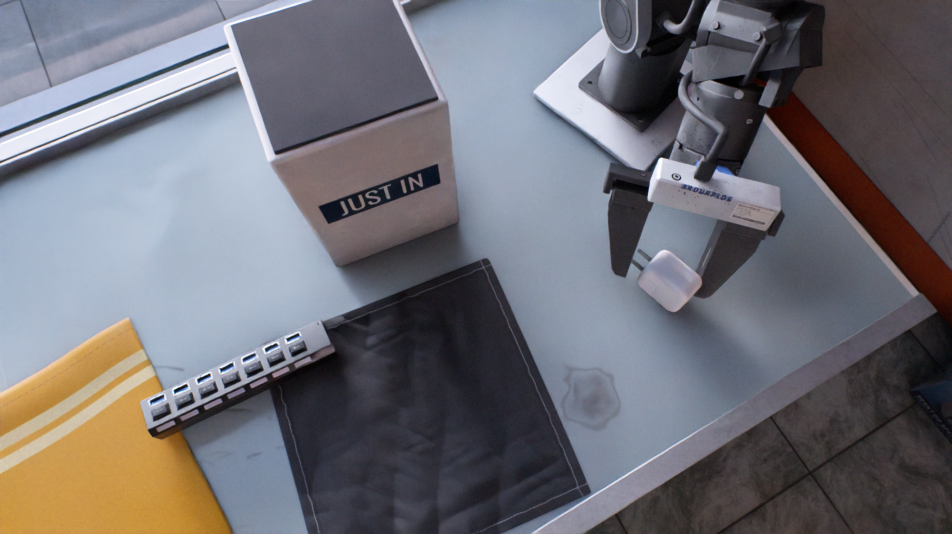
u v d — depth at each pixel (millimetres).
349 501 501
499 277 577
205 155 623
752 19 415
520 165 623
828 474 1037
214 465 511
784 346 556
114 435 515
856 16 1021
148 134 631
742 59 433
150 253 582
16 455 508
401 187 488
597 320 563
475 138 635
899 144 1060
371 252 574
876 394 1089
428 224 570
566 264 583
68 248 583
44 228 590
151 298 565
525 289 573
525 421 527
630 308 567
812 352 554
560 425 526
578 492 506
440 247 588
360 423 525
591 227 598
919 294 576
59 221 593
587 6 703
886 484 1033
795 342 557
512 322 560
